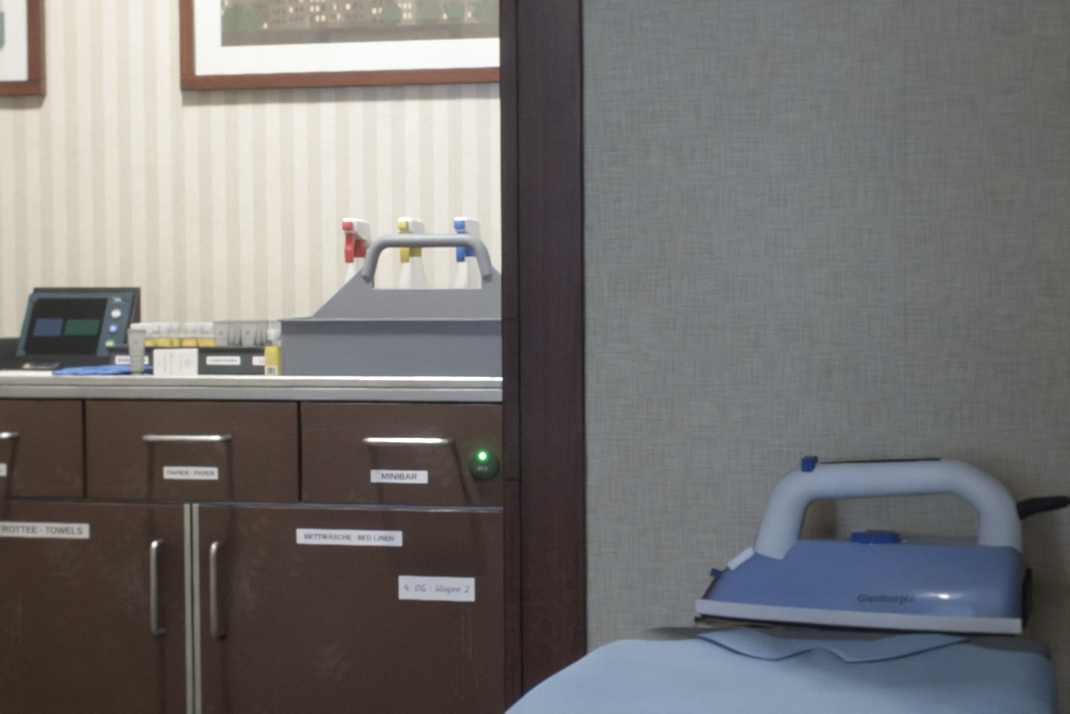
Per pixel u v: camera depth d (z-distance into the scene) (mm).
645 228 2143
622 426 2156
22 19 4404
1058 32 2044
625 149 2145
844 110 2093
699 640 1853
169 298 4365
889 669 1720
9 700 3801
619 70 2143
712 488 2138
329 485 3648
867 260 2094
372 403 3625
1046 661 1749
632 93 2141
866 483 1986
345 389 3634
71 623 3768
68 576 3766
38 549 3777
